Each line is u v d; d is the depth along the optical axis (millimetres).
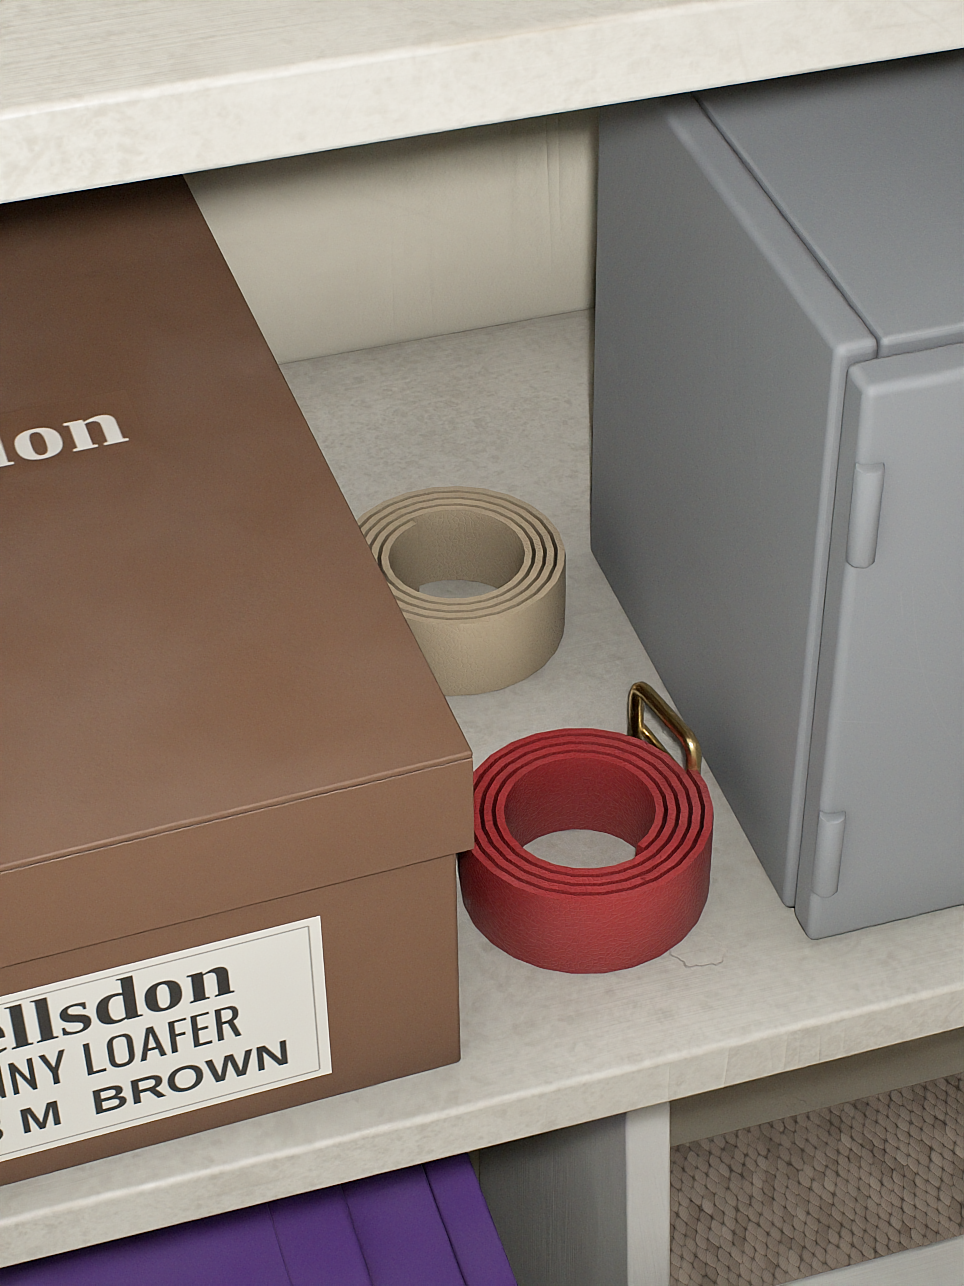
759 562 725
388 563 845
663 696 840
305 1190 714
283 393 762
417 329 997
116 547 708
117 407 757
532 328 1002
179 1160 700
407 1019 706
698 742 767
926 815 733
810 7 525
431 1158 721
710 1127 1377
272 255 957
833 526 666
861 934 760
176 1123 701
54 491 727
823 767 711
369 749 646
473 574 882
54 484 730
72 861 623
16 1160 689
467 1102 714
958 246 671
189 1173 697
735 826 794
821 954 754
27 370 773
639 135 752
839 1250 1326
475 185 964
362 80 505
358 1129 707
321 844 647
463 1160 1034
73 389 765
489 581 882
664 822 758
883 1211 1344
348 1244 992
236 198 937
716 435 739
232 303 799
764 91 734
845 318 646
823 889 735
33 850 620
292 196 944
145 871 633
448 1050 720
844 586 668
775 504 703
